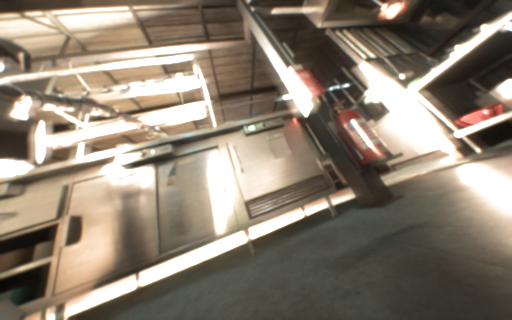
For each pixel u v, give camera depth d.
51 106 0.672
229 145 0.984
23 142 0.538
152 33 2.235
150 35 2.248
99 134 1.285
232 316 0.349
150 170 0.881
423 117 1.326
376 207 0.762
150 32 2.217
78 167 0.822
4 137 0.496
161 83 1.157
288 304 0.320
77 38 1.985
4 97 0.536
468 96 1.565
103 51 1.755
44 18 1.724
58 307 0.604
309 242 0.648
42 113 2.673
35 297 0.677
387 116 2.151
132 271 0.656
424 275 0.259
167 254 0.698
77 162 0.790
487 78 1.559
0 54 0.695
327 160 3.261
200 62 2.891
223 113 4.401
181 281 0.785
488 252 0.251
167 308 0.521
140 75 2.738
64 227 0.680
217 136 1.033
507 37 1.009
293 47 3.222
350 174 0.908
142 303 0.665
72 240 0.688
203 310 0.422
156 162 0.923
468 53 1.029
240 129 1.070
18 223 0.675
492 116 1.118
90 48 2.128
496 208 0.361
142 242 0.714
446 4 1.640
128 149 0.854
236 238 1.607
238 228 0.780
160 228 0.763
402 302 0.227
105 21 1.941
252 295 0.407
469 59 1.129
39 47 1.922
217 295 0.482
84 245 0.684
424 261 0.290
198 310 0.432
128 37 2.175
